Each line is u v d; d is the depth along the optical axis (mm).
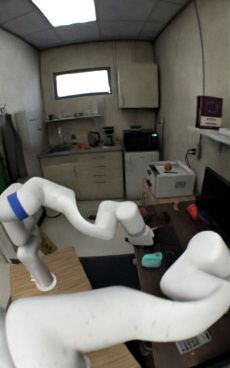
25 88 1853
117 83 2486
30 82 1976
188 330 149
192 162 1655
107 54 2235
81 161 2488
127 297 181
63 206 500
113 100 2618
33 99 2142
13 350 84
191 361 360
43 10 912
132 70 2113
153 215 1263
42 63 2190
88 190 2726
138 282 1462
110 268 1632
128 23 1522
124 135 2363
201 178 1495
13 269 841
